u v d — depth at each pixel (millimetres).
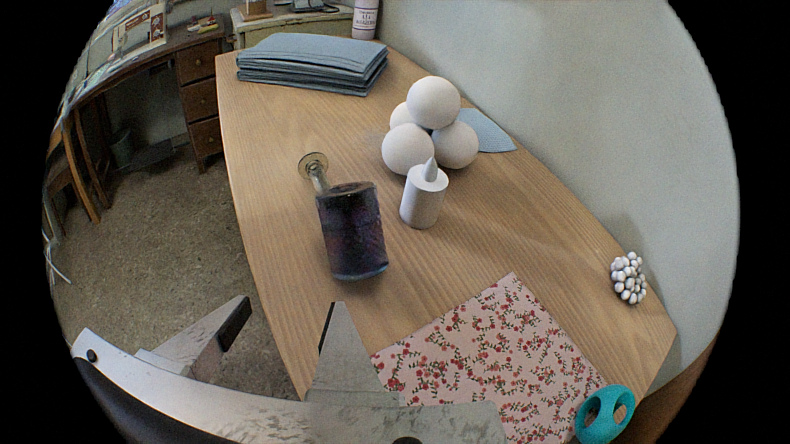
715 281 216
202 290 1081
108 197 1286
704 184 235
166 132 1660
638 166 347
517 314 307
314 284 307
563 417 226
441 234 372
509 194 439
